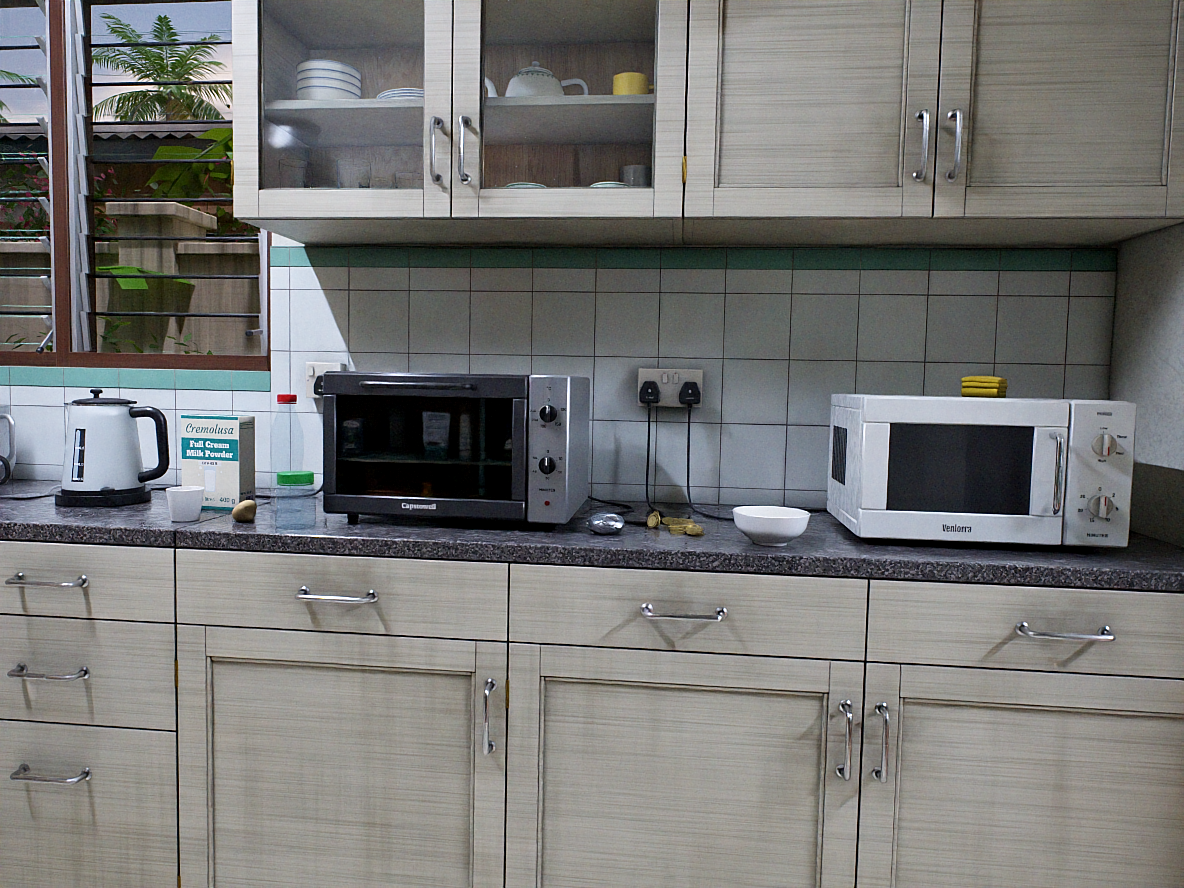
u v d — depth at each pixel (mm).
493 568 1430
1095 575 1323
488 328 1982
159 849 1533
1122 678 1328
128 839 1539
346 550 1457
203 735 1509
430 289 1991
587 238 1862
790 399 1915
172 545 1493
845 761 1348
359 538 1454
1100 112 1522
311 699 1490
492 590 1433
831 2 1561
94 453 1728
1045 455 1427
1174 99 1500
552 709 1443
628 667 1415
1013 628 1342
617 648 1419
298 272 2024
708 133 1593
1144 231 1651
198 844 1524
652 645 1408
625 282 1939
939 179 1552
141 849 1537
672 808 1430
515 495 1528
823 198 1577
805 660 1382
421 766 1476
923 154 1517
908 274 1869
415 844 1486
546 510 1526
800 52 1573
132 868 1542
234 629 1490
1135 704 1329
